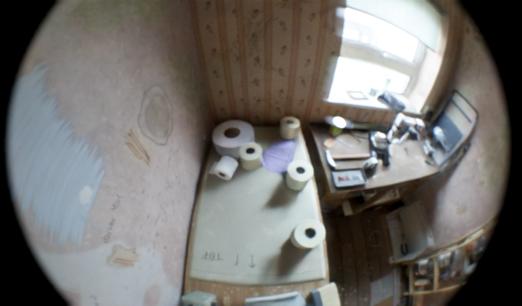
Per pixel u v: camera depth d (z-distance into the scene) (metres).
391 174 0.691
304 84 0.807
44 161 0.062
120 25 0.172
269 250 0.497
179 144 0.561
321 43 0.612
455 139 0.537
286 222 0.576
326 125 0.995
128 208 0.263
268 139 0.910
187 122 0.630
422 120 0.900
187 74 0.589
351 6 0.461
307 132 1.100
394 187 0.781
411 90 0.895
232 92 0.854
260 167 0.774
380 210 1.241
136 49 0.261
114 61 0.202
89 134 0.171
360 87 0.951
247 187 0.697
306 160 0.796
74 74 0.107
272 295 0.362
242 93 0.861
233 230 0.557
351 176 0.707
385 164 0.721
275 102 0.909
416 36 0.445
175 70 0.485
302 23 0.541
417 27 0.388
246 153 0.718
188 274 0.409
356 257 0.954
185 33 0.495
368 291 0.660
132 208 0.277
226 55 0.680
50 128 0.076
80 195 0.135
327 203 1.122
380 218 1.175
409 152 0.796
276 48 0.653
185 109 0.604
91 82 0.156
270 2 0.466
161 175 0.430
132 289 0.158
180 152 0.568
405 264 0.717
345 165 0.761
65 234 0.069
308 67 0.724
